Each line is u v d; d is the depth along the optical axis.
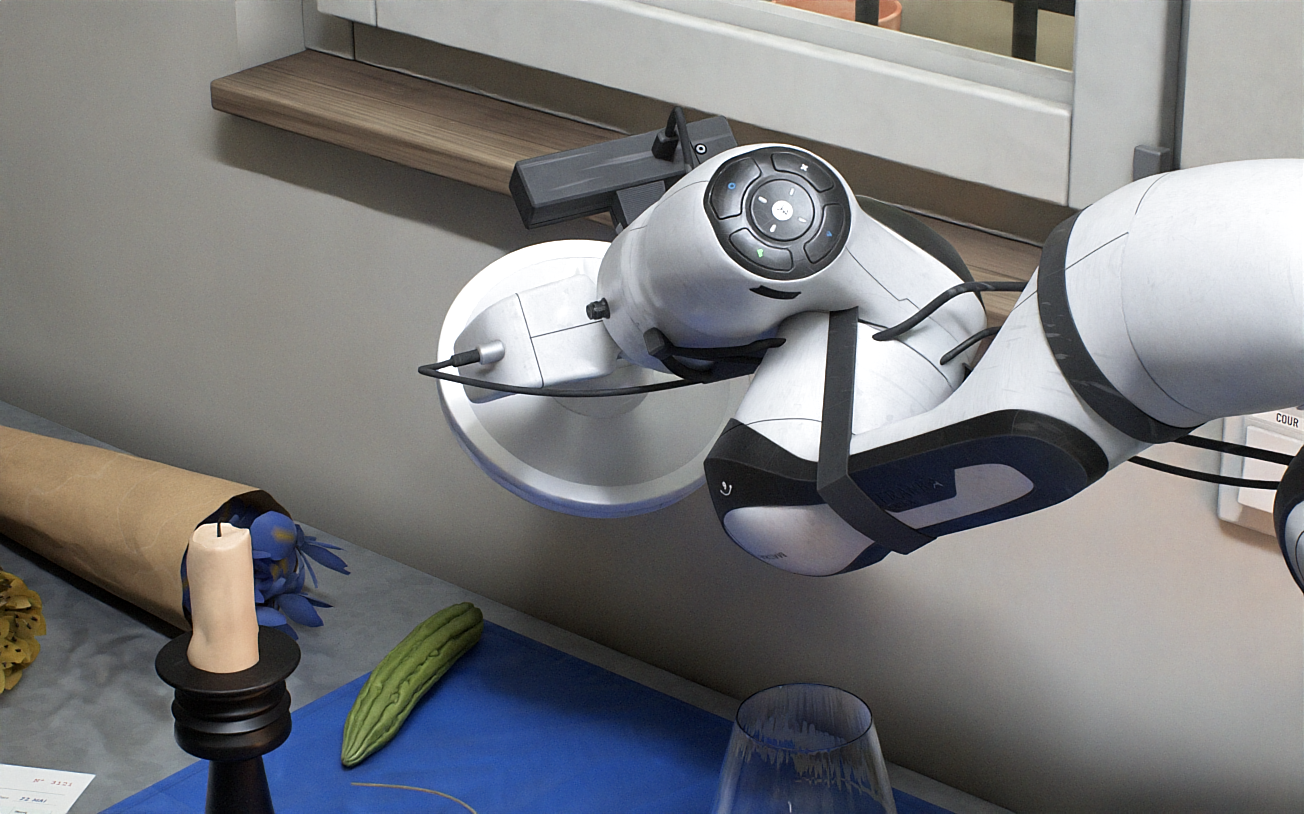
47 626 2.076
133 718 1.961
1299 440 1.644
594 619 2.076
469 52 2.073
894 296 1.518
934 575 1.860
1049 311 1.356
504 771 1.895
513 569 2.115
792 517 1.499
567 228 1.975
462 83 2.086
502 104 2.063
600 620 2.072
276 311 2.197
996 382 1.381
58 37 2.264
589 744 1.924
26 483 2.126
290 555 2.063
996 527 1.816
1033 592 1.813
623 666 2.017
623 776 1.888
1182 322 1.294
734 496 1.515
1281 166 1.288
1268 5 1.584
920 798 1.863
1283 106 1.597
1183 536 1.727
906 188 1.860
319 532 2.203
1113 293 1.326
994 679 1.855
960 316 1.542
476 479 2.111
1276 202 1.264
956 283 1.543
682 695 1.981
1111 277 1.328
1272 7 1.583
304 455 2.228
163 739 1.936
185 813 1.853
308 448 2.222
